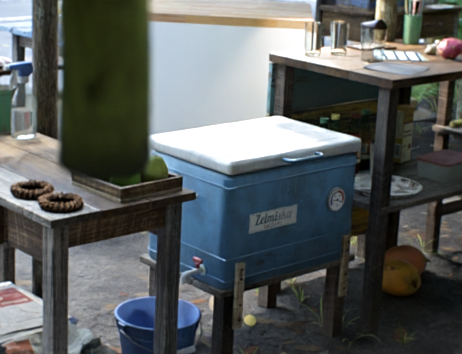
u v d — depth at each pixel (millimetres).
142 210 2732
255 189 3391
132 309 3497
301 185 3523
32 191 2703
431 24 6389
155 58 4727
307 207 3566
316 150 3532
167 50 4715
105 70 474
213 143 3508
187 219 3485
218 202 3361
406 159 4346
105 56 471
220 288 3427
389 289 4190
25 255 4479
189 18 4674
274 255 3515
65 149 500
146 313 3526
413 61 3948
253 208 3405
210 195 3384
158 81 4753
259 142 3548
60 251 2631
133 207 2710
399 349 3764
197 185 3423
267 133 3672
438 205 4660
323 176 3582
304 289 4251
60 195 2689
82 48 471
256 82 4733
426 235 4714
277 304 4100
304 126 3793
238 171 3327
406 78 3625
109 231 2729
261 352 3691
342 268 3734
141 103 490
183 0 5127
